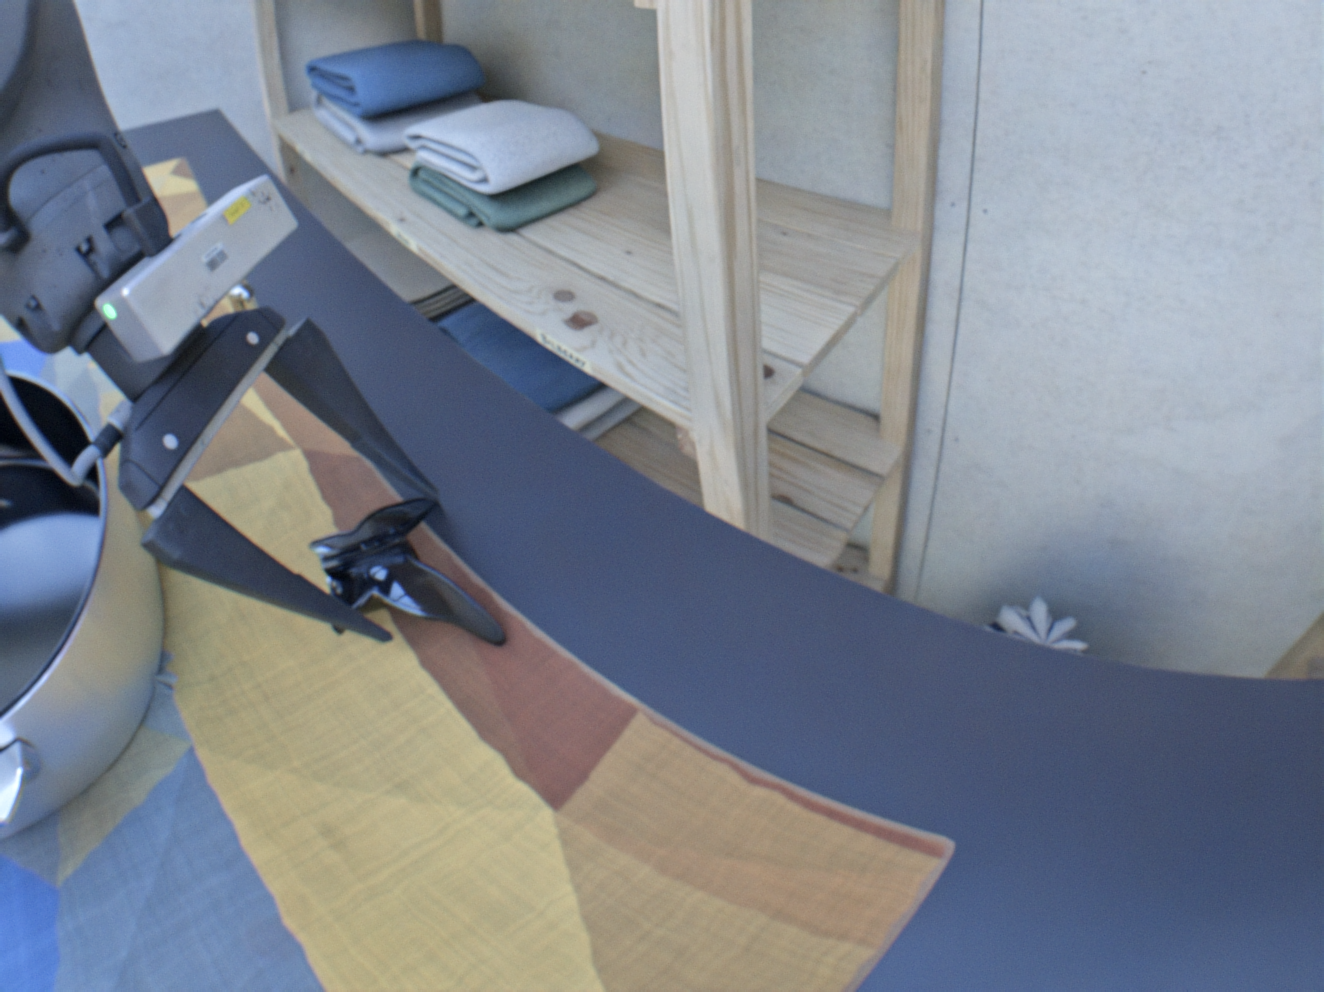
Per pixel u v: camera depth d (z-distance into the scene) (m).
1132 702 0.145
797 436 0.767
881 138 0.751
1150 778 0.103
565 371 0.737
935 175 0.709
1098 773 0.113
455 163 0.659
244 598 0.141
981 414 0.728
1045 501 0.693
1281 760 0.086
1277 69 0.522
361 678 0.130
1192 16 0.560
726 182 0.359
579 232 0.671
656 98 0.934
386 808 0.067
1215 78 0.554
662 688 0.168
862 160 0.768
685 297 0.380
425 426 0.305
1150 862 0.060
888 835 0.098
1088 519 0.663
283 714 0.090
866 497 0.658
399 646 0.155
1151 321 0.607
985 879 0.071
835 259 0.634
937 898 0.065
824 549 0.579
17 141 0.110
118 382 0.126
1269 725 0.107
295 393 0.210
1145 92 0.591
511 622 0.187
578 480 0.286
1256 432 0.548
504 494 0.266
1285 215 0.527
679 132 0.359
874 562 0.807
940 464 0.770
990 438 0.725
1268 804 0.066
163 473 0.113
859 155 0.769
